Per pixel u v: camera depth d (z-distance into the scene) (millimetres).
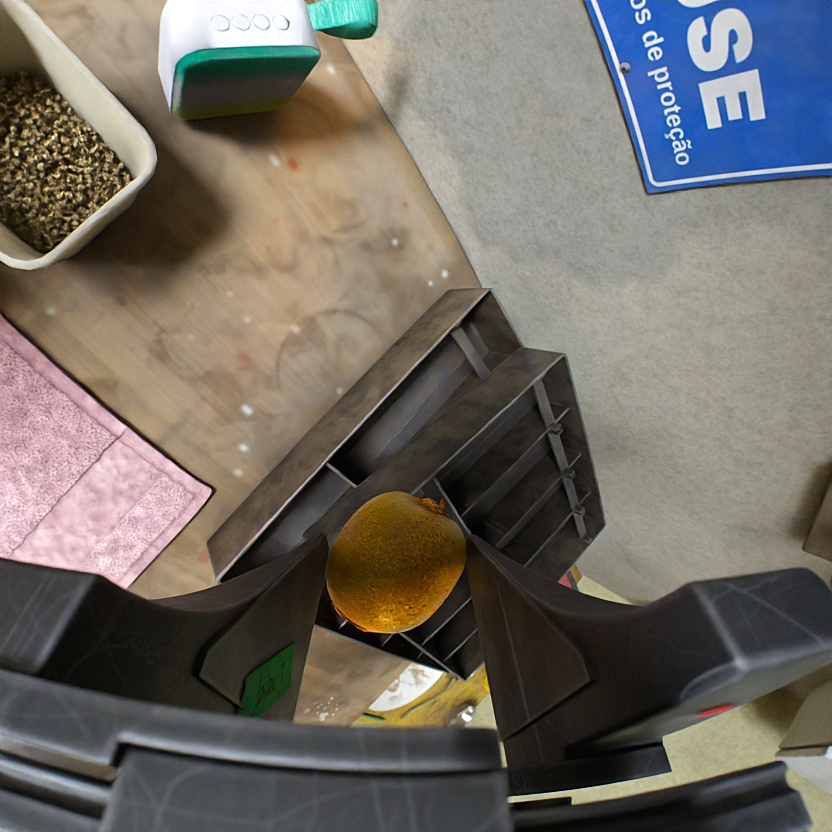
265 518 277
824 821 416
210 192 242
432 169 317
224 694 59
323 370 326
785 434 256
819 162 129
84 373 229
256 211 263
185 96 184
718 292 223
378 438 372
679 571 578
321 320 314
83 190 189
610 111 185
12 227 178
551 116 211
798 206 152
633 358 327
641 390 349
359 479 372
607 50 157
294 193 273
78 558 247
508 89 214
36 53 139
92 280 218
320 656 409
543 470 414
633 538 616
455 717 856
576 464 432
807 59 104
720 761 587
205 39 149
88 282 217
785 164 141
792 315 194
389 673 485
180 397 269
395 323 353
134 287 233
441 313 343
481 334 404
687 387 303
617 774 54
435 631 351
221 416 289
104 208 162
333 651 417
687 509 435
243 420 300
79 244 190
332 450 288
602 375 375
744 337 231
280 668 87
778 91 121
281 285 288
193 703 50
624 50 152
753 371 243
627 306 289
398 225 328
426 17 203
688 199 194
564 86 190
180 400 269
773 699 610
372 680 470
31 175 179
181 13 140
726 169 164
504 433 385
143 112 203
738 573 447
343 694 447
